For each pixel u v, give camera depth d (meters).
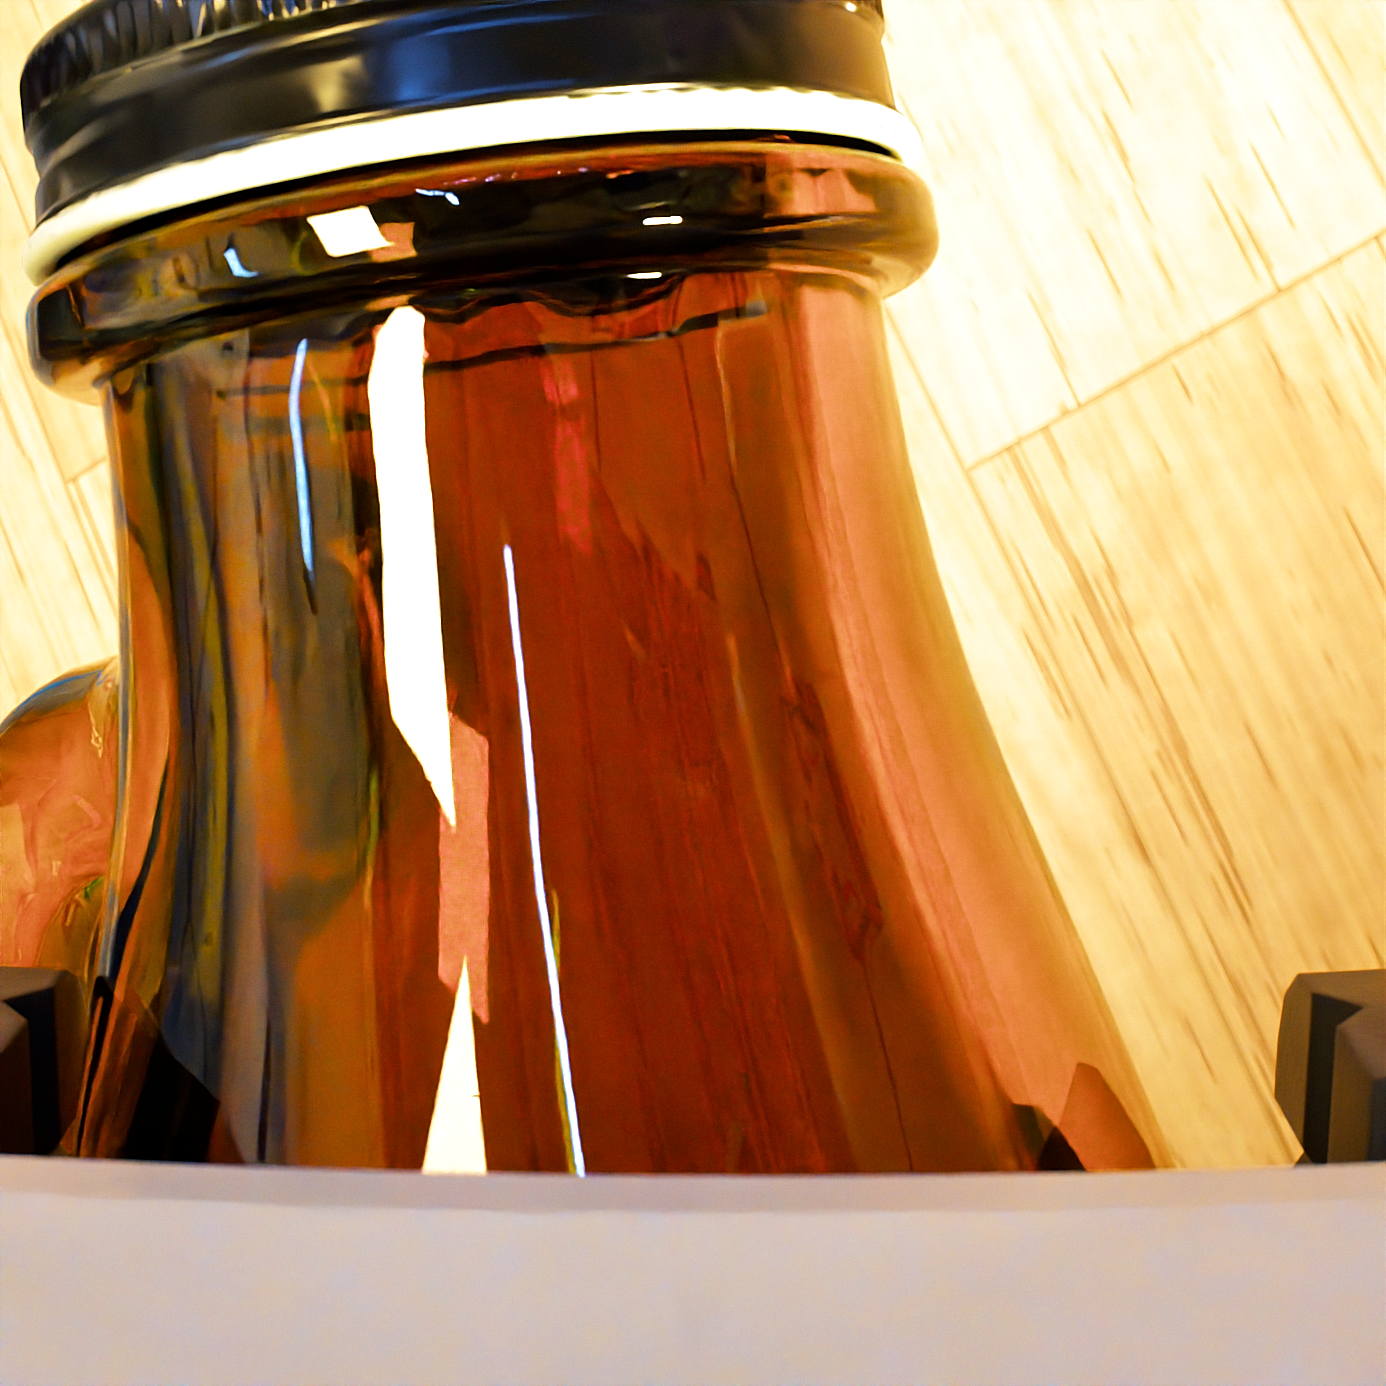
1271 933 0.235
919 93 0.257
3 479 0.305
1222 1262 0.059
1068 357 0.249
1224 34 0.244
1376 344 0.235
